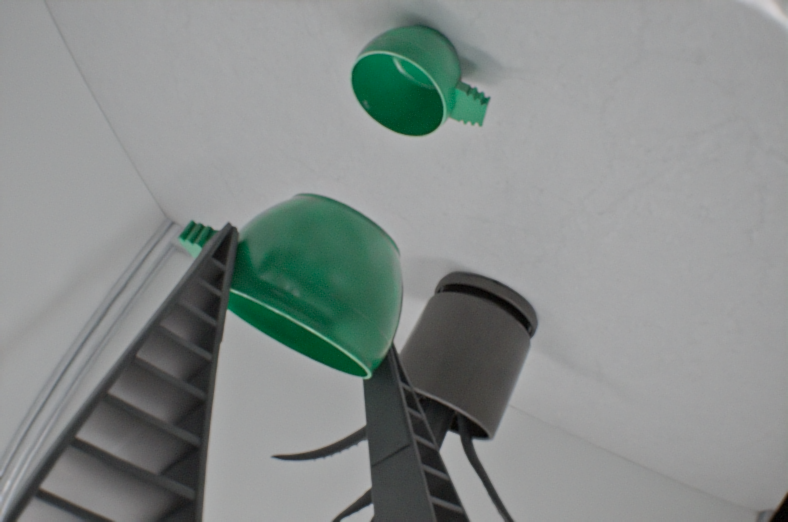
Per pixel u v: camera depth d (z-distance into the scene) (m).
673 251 0.337
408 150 0.402
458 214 0.441
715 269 0.325
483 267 0.495
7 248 0.586
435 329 0.486
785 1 0.157
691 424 0.547
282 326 0.203
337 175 0.489
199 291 0.122
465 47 0.291
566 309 0.480
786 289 0.296
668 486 0.750
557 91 0.283
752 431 0.481
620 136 0.284
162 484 0.073
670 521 0.718
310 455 0.486
